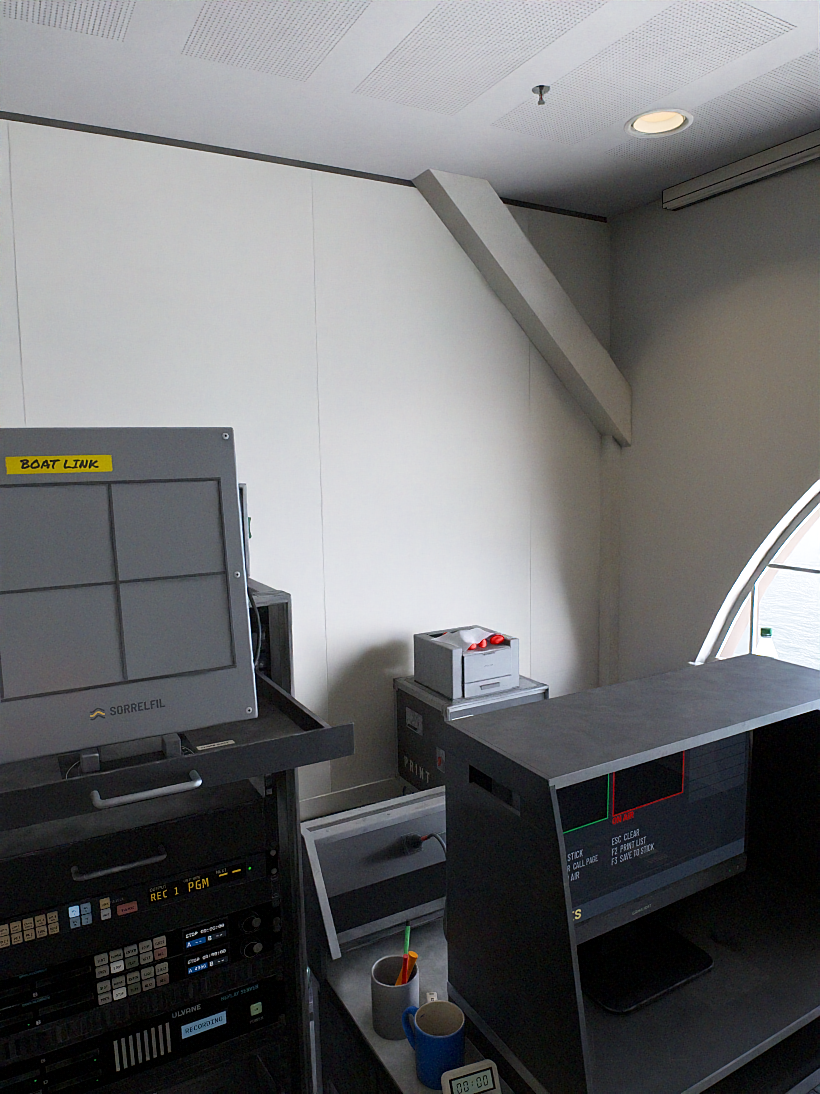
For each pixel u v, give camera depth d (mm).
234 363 3193
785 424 3309
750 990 1179
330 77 2529
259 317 3227
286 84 2570
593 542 4282
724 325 3546
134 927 1101
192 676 883
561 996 959
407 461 3645
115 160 2889
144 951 1107
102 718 833
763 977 1208
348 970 1385
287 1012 1241
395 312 3542
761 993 1171
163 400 3064
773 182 3261
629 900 1206
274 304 3254
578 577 4250
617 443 4184
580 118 2879
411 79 2555
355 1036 1253
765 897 1431
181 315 3068
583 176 3498
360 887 1381
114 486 851
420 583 3743
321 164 3329
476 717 1189
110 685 838
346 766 3632
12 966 1022
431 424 3692
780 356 3304
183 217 3035
